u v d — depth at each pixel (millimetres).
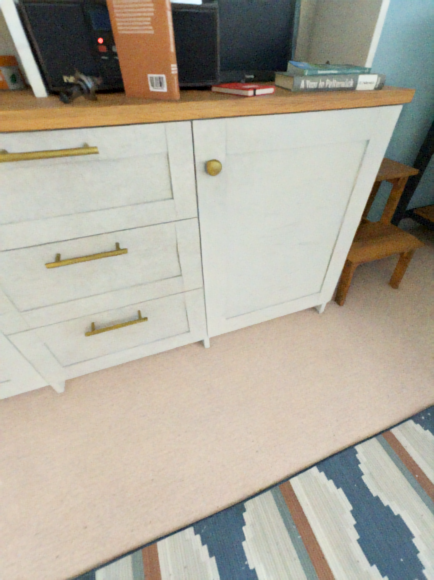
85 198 544
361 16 686
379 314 1177
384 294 1273
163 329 876
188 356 1018
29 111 418
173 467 746
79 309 700
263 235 773
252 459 761
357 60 724
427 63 1080
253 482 720
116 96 541
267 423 835
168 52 458
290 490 703
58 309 678
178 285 769
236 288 875
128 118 467
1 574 594
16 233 532
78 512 675
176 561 607
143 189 573
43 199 518
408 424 827
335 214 822
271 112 545
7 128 421
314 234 845
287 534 640
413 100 1163
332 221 836
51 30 478
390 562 606
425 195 1594
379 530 646
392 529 648
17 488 713
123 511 676
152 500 692
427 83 1136
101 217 571
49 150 436
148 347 894
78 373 854
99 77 486
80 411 862
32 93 566
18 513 675
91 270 650
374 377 951
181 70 576
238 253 783
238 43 714
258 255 816
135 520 663
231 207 678
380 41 965
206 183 606
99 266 651
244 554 615
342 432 814
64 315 695
